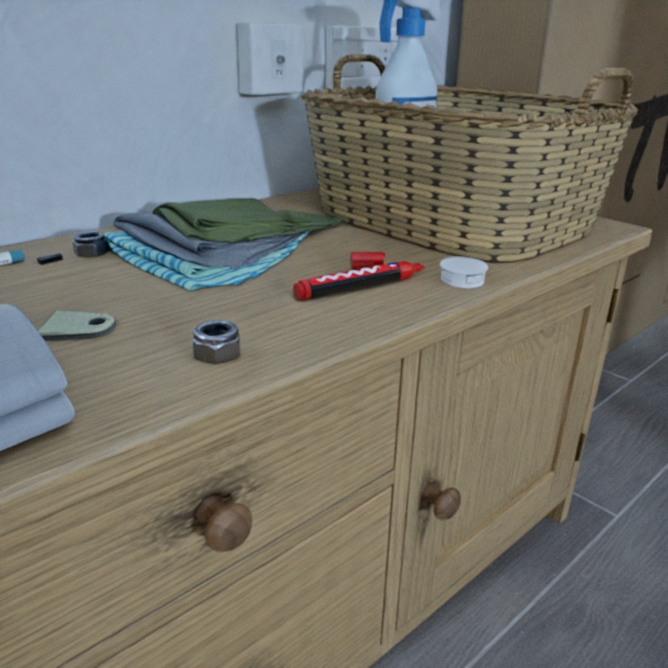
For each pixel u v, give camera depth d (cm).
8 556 31.2
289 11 75.9
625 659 70.2
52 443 31.8
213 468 39.0
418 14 69.3
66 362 39.7
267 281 53.5
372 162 63.2
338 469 48.2
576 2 85.9
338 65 73.8
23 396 30.3
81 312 45.3
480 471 66.1
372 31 81.3
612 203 115.7
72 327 43.0
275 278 54.2
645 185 123.6
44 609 33.8
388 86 70.5
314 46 80.2
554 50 86.1
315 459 45.8
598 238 67.4
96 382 37.5
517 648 71.6
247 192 80.7
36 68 58.8
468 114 52.7
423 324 46.4
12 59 57.1
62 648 35.6
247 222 61.9
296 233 63.6
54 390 31.4
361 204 67.1
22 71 58.1
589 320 72.1
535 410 70.6
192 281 51.6
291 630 51.4
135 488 35.4
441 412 55.9
